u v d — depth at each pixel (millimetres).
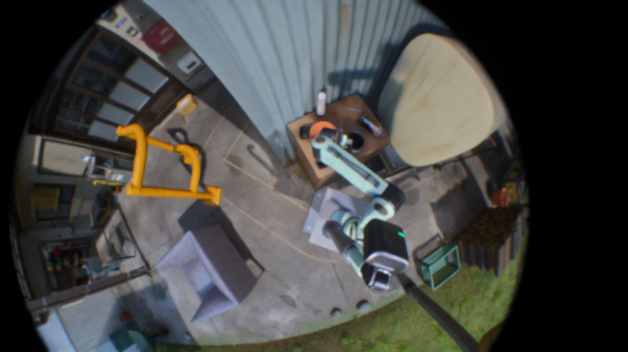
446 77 199
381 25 239
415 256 1272
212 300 1141
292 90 586
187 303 2095
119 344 1960
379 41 327
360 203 818
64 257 2954
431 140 463
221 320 1935
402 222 1319
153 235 2225
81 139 1225
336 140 383
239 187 1772
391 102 583
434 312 739
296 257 1631
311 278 1595
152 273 2298
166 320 2313
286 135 966
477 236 784
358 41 339
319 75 521
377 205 306
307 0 177
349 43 351
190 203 1970
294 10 211
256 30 263
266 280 1729
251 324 1810
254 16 212
